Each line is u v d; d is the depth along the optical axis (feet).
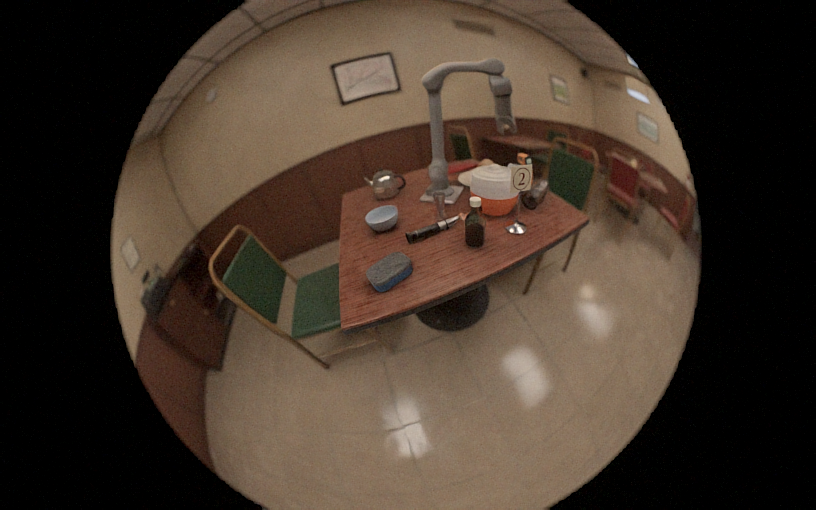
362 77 3.770
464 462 1.352
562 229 1.464
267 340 3.833
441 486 1.013
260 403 2.334
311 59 2.867
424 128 5.314
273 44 1.848
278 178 4.872
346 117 4.496
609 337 1.866
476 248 1.566
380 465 1.494
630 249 2.946
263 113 3.417
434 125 1.807
